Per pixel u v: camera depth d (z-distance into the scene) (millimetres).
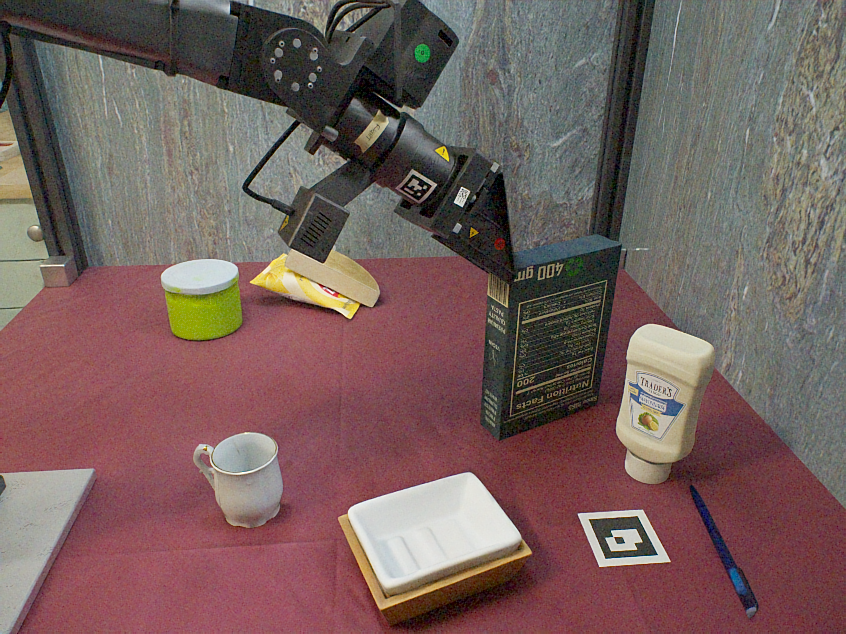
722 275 787
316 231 508
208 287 827
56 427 694
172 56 424
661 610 499
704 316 832
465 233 563
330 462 648
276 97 464
